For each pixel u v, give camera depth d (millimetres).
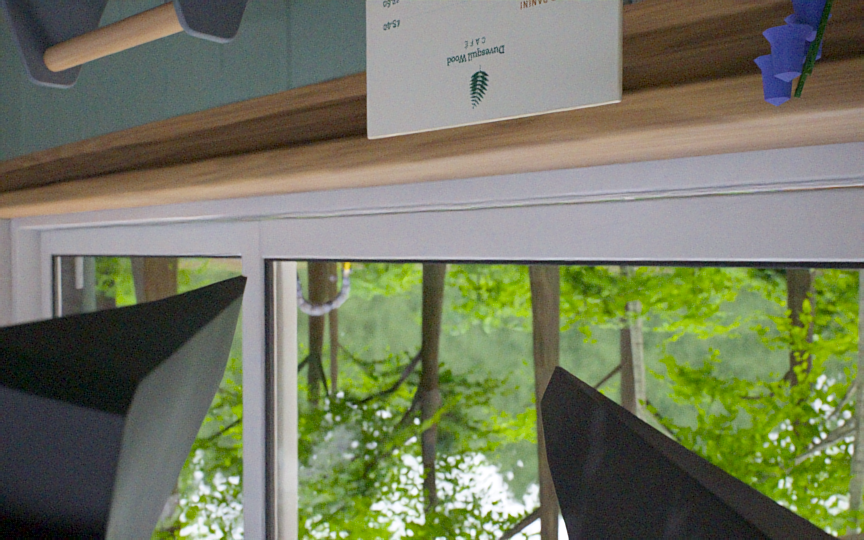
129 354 104
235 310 152
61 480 94
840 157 432
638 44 454
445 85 375
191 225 1011
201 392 142
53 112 1082
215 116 781
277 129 708
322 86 660
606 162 513
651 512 142
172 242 1047
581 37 325
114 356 101
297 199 785
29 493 95
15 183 1189
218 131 778
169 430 123
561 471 172
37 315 1380
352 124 634
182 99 830
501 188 600
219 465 16644
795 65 242
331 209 749
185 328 122
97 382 93
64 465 93
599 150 451
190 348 120
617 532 150
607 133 414
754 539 118
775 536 117
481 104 361
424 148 509
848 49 377
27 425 90
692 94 380
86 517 97
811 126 368
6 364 91
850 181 435
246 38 742
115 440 92
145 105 889
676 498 136
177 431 130
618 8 313
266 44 720
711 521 127
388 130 402
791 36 241
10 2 566
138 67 899
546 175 570
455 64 371
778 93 260
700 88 377
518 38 346
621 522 149
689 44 432
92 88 989
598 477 159
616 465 154
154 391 105
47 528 97
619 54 314
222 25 466
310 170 595
